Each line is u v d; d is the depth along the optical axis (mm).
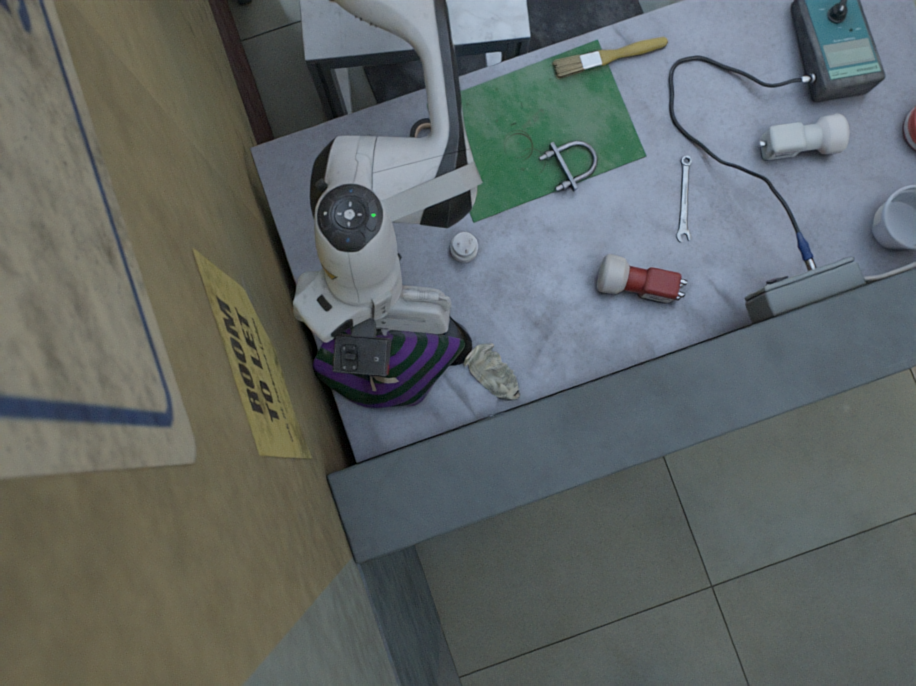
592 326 1388
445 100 948
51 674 321
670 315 1390
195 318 731
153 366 569
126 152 694
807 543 2130
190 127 1033
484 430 1134
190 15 1399
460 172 944
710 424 1135
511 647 2107
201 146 1065
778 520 2135
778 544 2130
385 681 1043
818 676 2103
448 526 1123
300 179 1407
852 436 2153
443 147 955
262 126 2000
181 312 692
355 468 1129
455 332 1353
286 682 623
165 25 1111
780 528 2133
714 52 1427
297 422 1056
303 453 1022
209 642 497
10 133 462
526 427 1134
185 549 511
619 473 2143
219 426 686
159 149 820
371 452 1370
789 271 1396
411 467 1129
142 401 524
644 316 1390
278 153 1411
